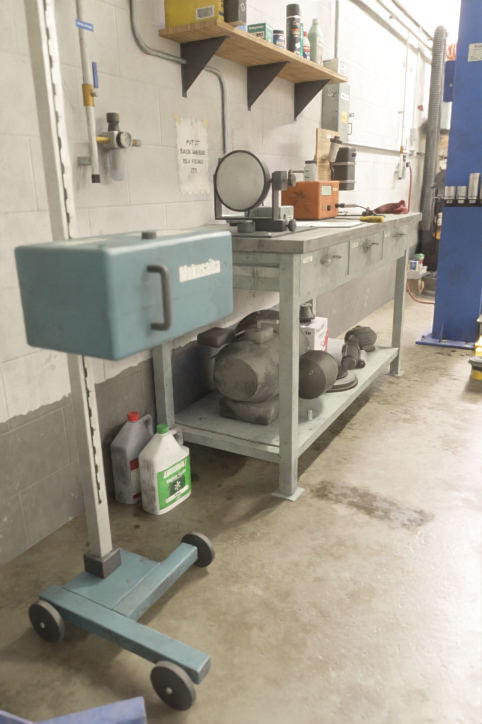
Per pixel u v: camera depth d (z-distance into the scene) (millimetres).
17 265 1037
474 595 1472
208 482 2067
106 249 932
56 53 1094
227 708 1169
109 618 1294
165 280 1004
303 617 1411
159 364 2086
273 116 2709
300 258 1742
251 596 1488
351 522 1803
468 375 3138
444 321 3750
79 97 1645
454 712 1147
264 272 1826
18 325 1564
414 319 4442
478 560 1607
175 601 1476
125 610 1318
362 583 1526
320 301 3597
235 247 1740
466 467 2131
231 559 1637
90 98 1607
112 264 935
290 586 1521
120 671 1264
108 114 1695
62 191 1154
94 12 1651
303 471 2130
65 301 999
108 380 1923
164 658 1189
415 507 1877
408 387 2976
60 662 1292
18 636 1370
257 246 1701
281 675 1245
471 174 3361
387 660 1277
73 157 1656
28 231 1551
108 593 1374
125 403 2020
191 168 2176
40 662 1293
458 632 1352
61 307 1009
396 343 3117
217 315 1254
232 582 1542
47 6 1061
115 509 1906
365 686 1212
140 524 1818
